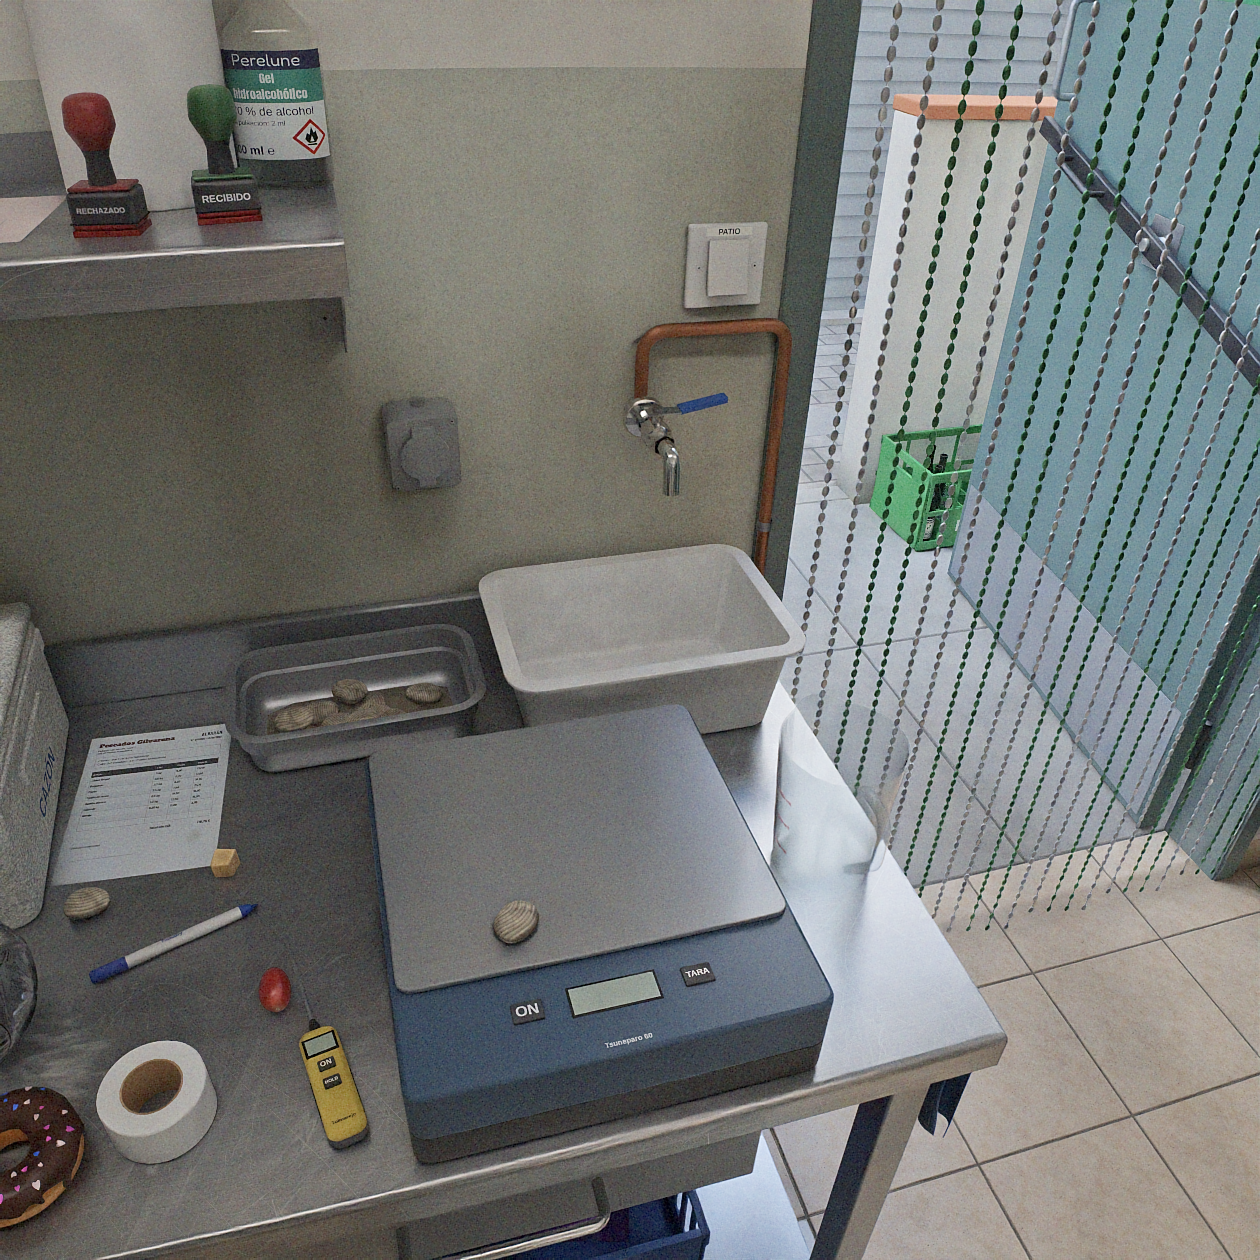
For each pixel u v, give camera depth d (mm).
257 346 986
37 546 1036
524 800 901
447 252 985
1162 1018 1832
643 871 838
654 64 939
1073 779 2357
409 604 1177
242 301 711
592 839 866
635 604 1220
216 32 831
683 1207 1247
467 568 1193
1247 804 1951
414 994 742
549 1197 827
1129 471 2174
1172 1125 1662
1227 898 2069
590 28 907
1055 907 2043
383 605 1173
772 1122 793
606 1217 803
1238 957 1947
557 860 845
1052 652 2521
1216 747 2052
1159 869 2132
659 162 991
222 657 1146
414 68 888
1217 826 2075
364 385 1037
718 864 846
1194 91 1881
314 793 1033
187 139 754
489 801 899
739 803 1039
